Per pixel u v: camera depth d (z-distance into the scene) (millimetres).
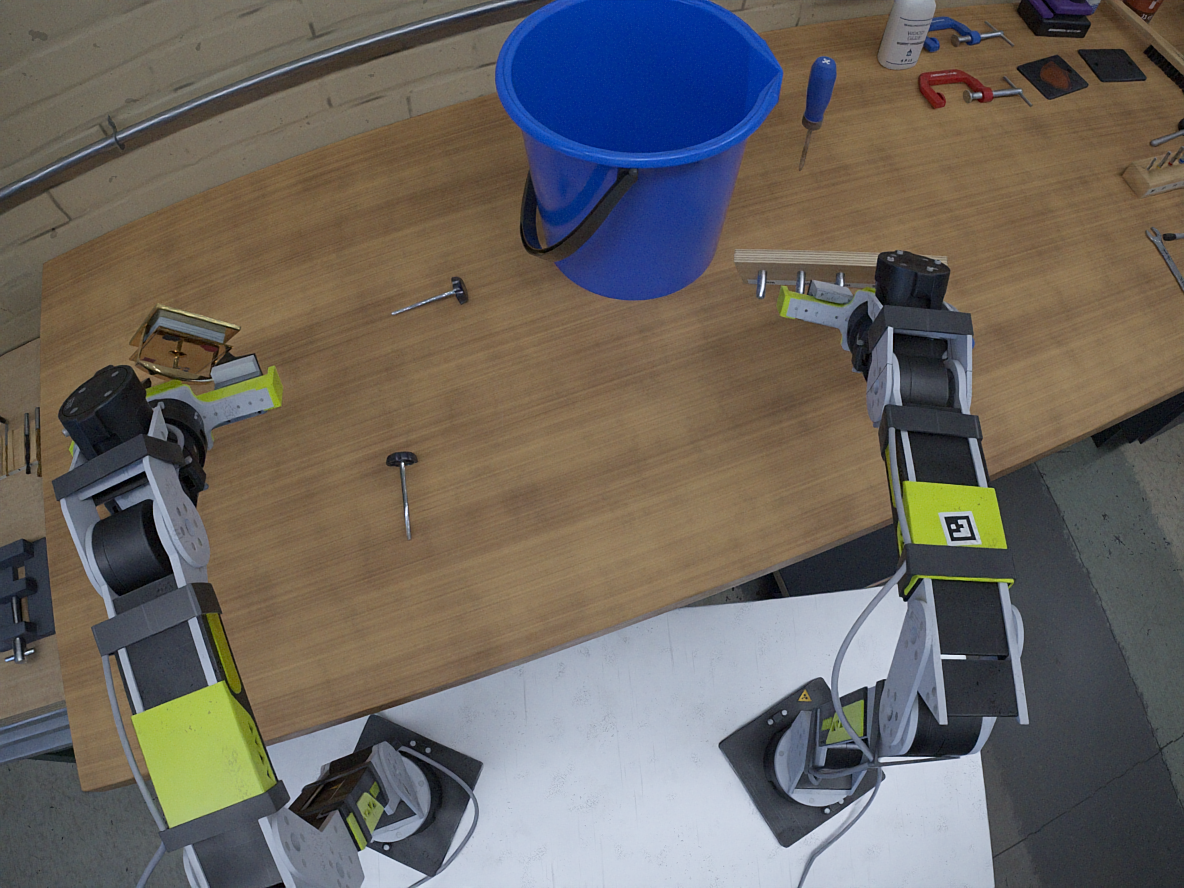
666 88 870
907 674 471
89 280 967
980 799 820
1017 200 970
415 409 873
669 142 945
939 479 521
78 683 763
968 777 831
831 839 815
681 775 850
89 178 906
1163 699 1540
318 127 1004
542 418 864
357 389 885
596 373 883
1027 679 1585
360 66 938
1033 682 1581
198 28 787
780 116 1027
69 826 1510
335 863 474
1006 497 1746
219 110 909
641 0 765
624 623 792
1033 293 912
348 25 873
